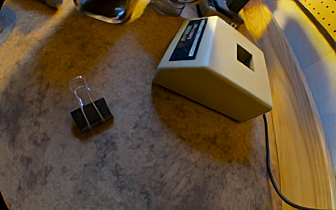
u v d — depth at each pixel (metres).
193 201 0.125
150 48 0.174
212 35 0.153
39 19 0.093
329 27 0.212
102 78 0.124
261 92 0.160
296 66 0.254
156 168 0.121
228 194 0.150
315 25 0.265
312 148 0.183
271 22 0.357
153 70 0.164
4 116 0.053
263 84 0.172
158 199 0.109
